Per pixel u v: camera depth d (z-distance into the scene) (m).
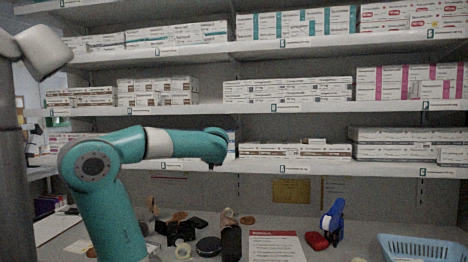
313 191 1.080
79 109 0.979
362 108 0.778
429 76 0.828
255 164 0.865
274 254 0.815
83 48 0.981
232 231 0.756
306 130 1.057
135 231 0.406
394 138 0.851
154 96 0.941
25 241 0.364
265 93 0.933
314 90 0.825
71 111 0.987
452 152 0.764
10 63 0.350
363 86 0.869
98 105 1.074
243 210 1.152
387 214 1.031
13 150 0.349
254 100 0.944
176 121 1.167
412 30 0.728
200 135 0.497
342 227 0.857
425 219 1.004
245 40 0.911
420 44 0.818
